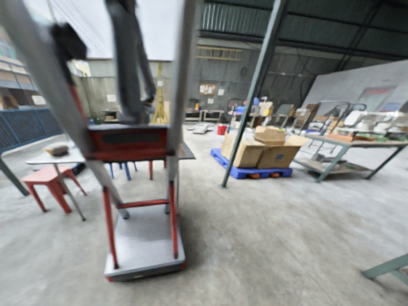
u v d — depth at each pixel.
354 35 5.498
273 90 6.567
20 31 0.213
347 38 5.530
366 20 5.119
